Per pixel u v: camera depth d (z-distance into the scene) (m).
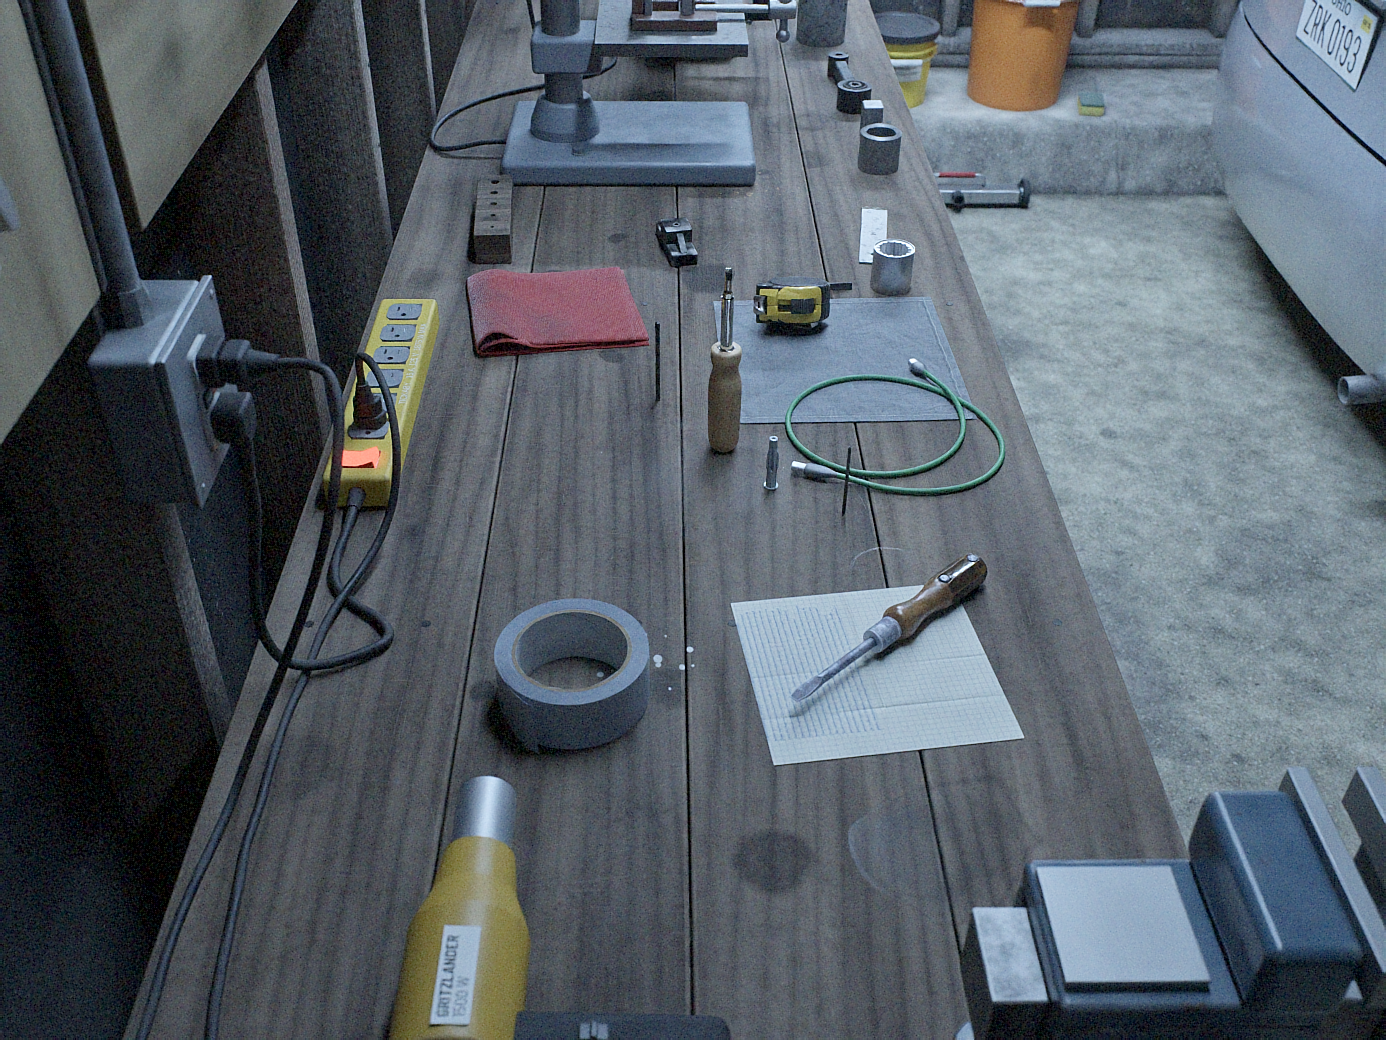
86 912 1.010
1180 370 3.097
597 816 0.919
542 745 0.967
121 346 0.808
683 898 0.867
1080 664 1.039
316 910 0.857
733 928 0.850
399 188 2.058
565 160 1.692
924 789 0.940
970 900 0.868
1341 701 2.275
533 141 1.737
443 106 1.912
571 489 1.208
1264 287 3.412
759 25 2.196
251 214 1.209
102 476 0.880
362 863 0.886
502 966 0.756
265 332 1.281
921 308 1.468
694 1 1.641
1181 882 0.731
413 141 2.014
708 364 1.376
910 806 0.928
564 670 1.028
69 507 0.895
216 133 1.163
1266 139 2.886
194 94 0.932
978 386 1.348
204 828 0.907
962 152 3.783
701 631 1.064
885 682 1.020
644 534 1.159
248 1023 0.795
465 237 1.594
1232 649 2.372
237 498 1.368
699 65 2.050
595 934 0.845
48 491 0.887
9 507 0.890
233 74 1.017
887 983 0.820
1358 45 2.566
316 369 0.852
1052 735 0.981
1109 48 4.046
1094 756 0.965
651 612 1.081
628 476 1.224
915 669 1.032
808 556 1.138
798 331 1.427
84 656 0.976
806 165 1.765
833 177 1.736
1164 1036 0.686
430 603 1.087
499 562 1.128
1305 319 3.287
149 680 0.992
